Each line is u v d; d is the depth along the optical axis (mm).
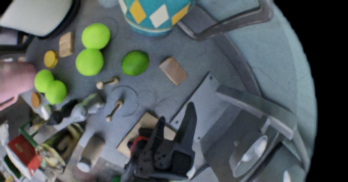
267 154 141
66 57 212
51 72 224
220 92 224
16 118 648
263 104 101
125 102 269
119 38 205
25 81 178
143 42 211
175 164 95
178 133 116
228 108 278
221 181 224
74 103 247
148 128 278
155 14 93
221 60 220
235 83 244
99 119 286
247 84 222
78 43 201
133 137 292
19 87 160
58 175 1606
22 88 177
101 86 146
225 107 266
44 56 199
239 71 213
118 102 242
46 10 74
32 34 115
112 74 240
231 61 210
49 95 191
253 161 112
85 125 293
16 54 199
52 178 1383
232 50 168
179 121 281
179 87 255
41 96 250
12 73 114
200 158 358
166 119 289
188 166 106
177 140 110
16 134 695
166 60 213
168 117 287
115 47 214
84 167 217
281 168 74
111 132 303
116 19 182
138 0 68
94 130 300
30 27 79
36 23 83
